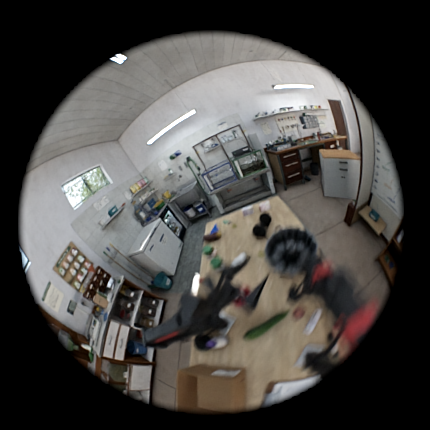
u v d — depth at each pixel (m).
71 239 0.817
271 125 1.783
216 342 0.262
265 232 0.629
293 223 0.608
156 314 1.300
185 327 0.224
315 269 0.168
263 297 0.411
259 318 0.344
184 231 2.915
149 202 2.781
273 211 0.779
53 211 0.540
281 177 2.113
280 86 0.806
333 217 1.107
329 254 0.870
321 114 1.105
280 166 1.888
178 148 2.307
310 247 0.409
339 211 1.075
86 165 1.163
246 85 1.185
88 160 1.195
